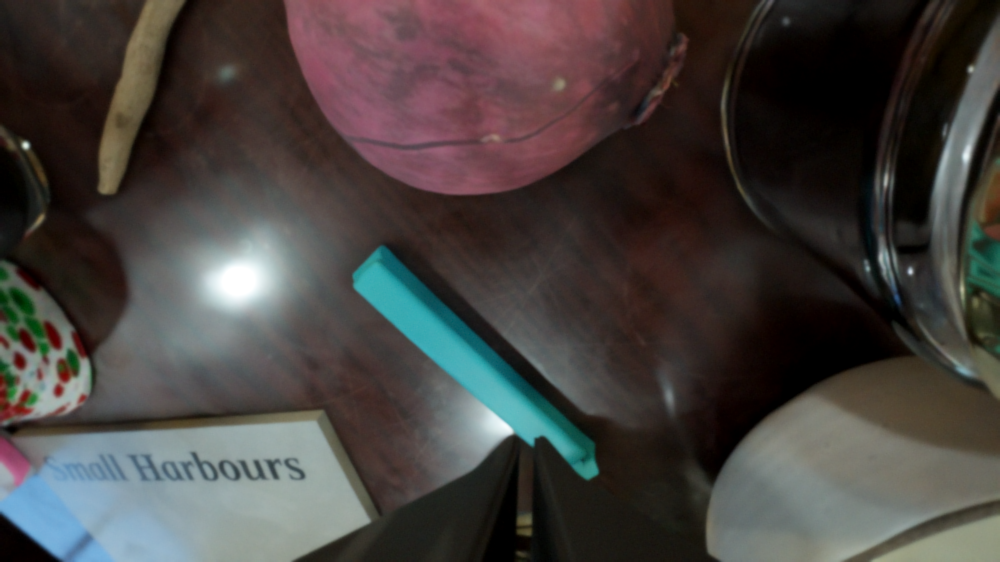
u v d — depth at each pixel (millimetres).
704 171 127
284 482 199
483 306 155
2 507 274
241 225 153
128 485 221
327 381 178
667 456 173
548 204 137
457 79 62
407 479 196
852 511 93
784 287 138
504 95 64
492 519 57
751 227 132
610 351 156
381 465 195
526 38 58
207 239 158
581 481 72
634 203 134
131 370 193
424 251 149
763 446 125
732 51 113
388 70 62
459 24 56
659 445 171
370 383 175
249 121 137
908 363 115
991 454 84
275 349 175
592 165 131
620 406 165
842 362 147
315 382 179
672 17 80
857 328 141
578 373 161
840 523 93
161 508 226
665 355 154
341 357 172
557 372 162
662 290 144
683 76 118
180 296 170
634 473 178
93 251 167
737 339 148
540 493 74
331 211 147
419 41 58
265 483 201
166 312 175
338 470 190
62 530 272
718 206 131
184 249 161
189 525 229
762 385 154
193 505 219
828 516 96
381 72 62
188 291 169
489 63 60
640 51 71
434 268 151
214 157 144
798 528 101
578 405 167
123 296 175
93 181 154
